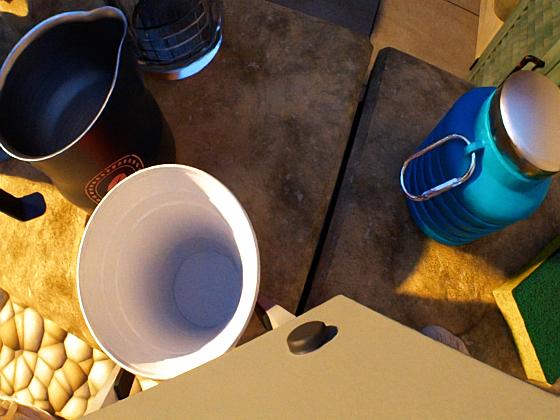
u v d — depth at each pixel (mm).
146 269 206
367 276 254
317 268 263
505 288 234
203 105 283
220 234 211
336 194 305
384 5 1171
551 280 220
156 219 187
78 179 188
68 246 257
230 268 253
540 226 262
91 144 170
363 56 295
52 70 202
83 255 148
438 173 206
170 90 286
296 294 255
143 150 214
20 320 272
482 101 189
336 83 287
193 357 151
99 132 170
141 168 217
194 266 253
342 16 1156
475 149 173
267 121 280
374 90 291
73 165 174
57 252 256
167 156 245
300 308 297
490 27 1029
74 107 246
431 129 280
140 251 193
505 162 165
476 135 180
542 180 163
